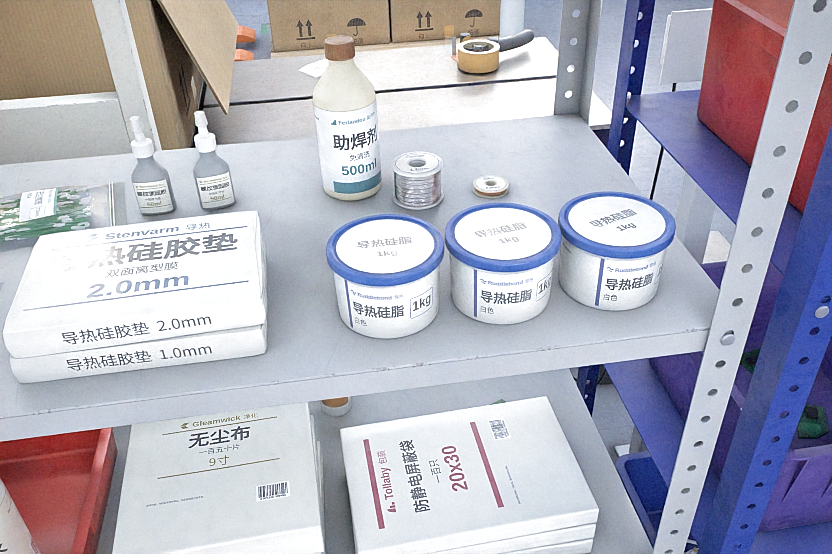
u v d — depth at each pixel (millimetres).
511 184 952
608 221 739
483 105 1742
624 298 734
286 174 988
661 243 704
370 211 908
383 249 709
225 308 674
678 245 834
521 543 985
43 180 991
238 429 1012
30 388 677
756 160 616
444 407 1243
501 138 1058
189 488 936
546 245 708
